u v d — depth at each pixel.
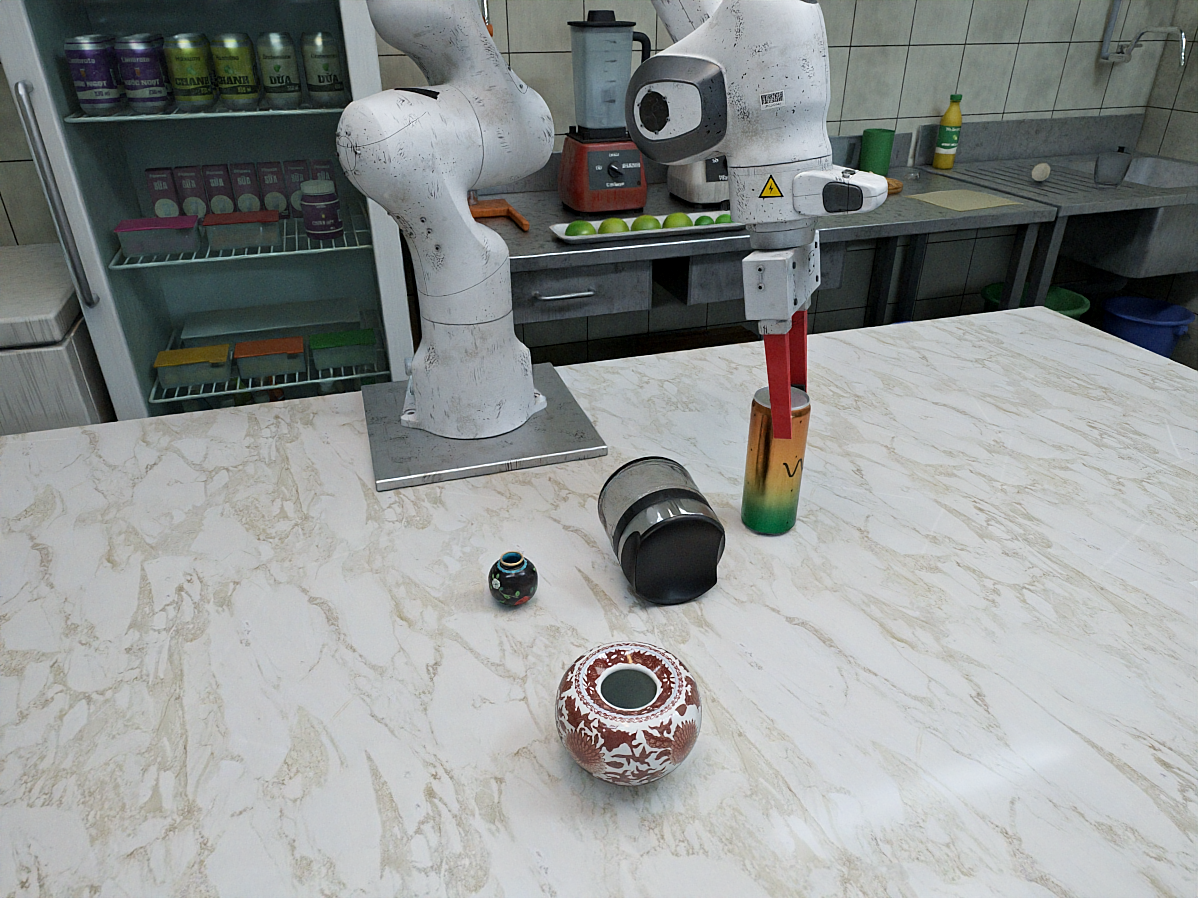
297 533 0.842
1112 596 0.753
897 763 0.589
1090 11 2.541
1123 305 2.789
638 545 0.702
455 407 0.981
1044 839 0.536
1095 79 2.662
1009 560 0.801
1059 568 0.790
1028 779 0.577
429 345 0.968
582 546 0.822
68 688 0.653
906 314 2.774
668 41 2.179
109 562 0.798
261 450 0.996
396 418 1.041
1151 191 2.230
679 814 0.552
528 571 0.727
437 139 0.819
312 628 0.715
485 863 0.521
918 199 2.138
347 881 0.510
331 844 0.532
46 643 0.698
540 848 0.530
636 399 1.122
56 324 1.438
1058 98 2.651
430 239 0.883
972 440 1.018
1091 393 1.139
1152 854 0.526
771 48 0.633
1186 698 0.643
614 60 1.846
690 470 0.954
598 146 1.904
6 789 0.569
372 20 0.835
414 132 0.804
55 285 1.566
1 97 1.784
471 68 0.851
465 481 0.932
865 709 0.633
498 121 0.866
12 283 1.577
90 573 0.783
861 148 2.432
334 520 0.862
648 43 1.905
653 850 0.529
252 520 0.862
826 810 0.555
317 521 0.861
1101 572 0.784
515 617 0.727
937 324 1.380
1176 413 1.084
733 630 0.713
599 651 0.584
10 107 1.797
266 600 0.748
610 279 1.792
